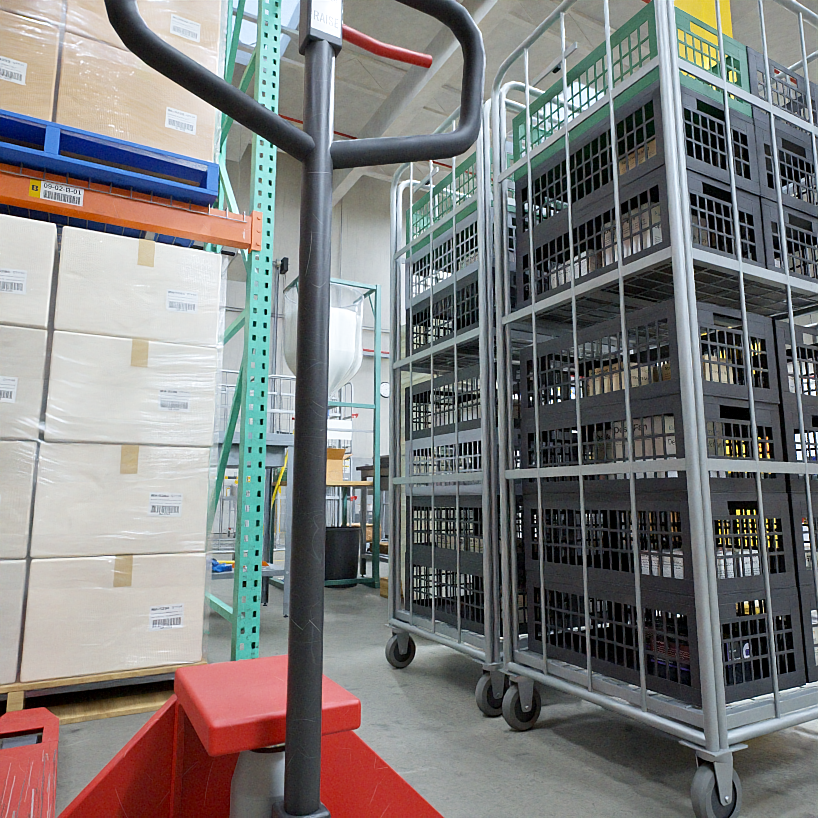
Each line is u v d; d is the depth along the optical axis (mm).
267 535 3775
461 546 2223
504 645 1735
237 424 11847
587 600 1488
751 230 1598
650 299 1732
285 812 537
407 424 2445
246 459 2165
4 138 2031
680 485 1333
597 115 1637
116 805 676
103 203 2052
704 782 1172
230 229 2248
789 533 1452
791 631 1402
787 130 1694
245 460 2162
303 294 605
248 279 2298
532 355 1801
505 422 1830
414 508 2428
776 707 1286
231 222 2253
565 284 1697
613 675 1454
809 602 1454
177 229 2157
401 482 2366
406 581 2361
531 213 1786
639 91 1516
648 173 1473
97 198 2045
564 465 1650
